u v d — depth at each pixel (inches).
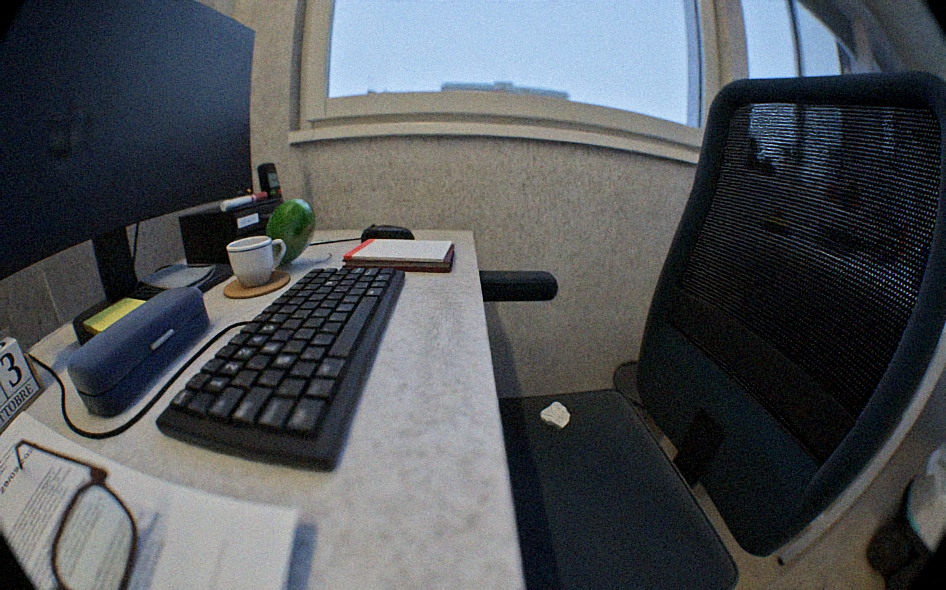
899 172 4.10
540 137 28.07
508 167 29.64
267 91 24.99
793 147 10.65
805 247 10.31
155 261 18.77
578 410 20.92
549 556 11.00
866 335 6.04
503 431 19.50
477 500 4.82
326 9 23.11
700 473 14.54
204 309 9.34
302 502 4.32
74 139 4.80
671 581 8.53
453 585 3.28
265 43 22.79
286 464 4.89
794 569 12.32
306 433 5.26
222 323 10.04
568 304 35.52
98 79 4.97
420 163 29.14
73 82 3.59
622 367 38.03
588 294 35.16
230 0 19.01
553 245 32.81
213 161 15.51
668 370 19.01
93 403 3.88
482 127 27.57
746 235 14.33
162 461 4.00
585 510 13.63
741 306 14.11
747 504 9.98
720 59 26.12
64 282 8.90
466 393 7.69
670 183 30.50
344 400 6.51
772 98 11.22
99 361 4.18
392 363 8.77
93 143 6.02
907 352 3.45
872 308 5.93
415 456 5.73
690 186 30.62
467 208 31.02
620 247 33.16
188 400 5.19
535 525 12.79
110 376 4.42
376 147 28.31
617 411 20.82
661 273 19.91
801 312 10.08
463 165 29.41
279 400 5.85
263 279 13.48
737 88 13.26
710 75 26.48
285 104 25.80
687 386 17.10
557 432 19.07
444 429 6.49
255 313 11.09
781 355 10.56
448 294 13.81
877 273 5.84
